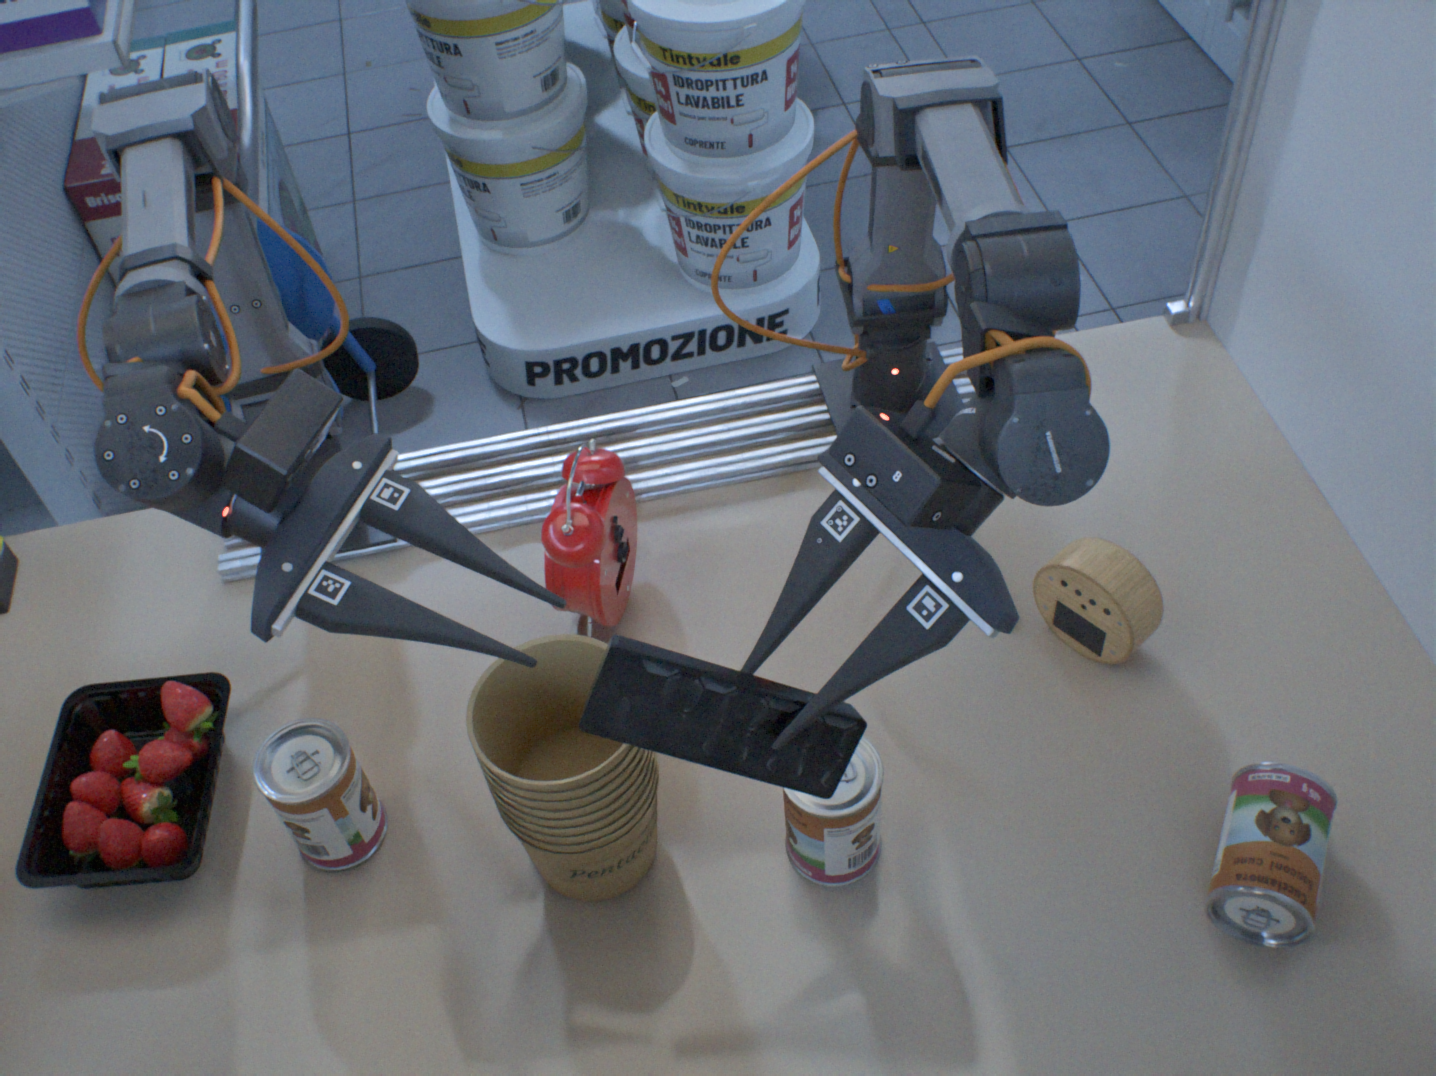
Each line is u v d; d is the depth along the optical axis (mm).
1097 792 1055
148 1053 982
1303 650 1123
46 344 2075
